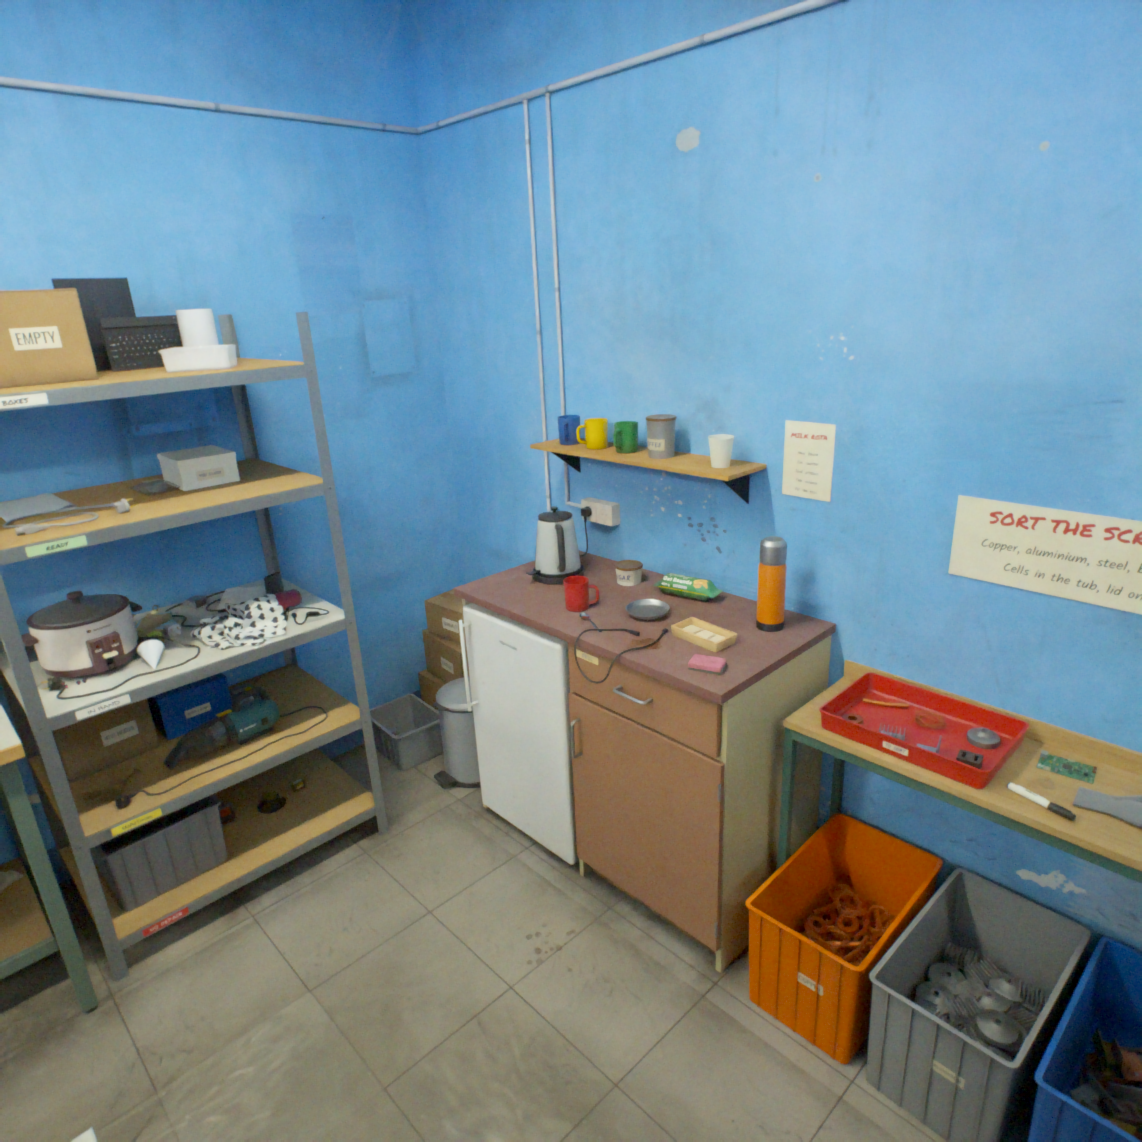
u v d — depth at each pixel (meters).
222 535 2.738
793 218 1.952
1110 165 1.472
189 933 2.374
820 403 2.034
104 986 2.202
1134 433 1.558
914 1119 1.757
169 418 2.536
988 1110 1.601
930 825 2.136
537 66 2.420
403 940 2.313
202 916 2.439
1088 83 1.463
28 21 2.080
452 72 2.704
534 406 2.866
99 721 2.334
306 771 2.946
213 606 2.624
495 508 3.219
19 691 1.902
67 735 2.277
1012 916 1.959
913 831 2.180
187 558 2.672
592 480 2.747
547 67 2.393
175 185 2.403
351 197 2.797
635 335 2.426
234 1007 2.117
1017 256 1.622
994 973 1.946
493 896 2.466
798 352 2.041
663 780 2.077
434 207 2.977
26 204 2.161
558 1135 1.757
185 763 2.387
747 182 2.016
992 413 1.739
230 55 2.431
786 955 1.909
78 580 2.454
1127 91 1.425
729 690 1.847
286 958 2.270
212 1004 2.129
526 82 2.471
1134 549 1.607
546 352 2.741
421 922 2.377
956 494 1.844
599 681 2.106
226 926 2.396
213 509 2.119
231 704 2.640
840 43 1.761
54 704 2.010
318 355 2.839
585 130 2.352
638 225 2.304
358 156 2.782
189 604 2.606
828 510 2.102
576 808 2.417
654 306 2.342
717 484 2.351
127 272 2.365
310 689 2.811
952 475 1.839
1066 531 1.690
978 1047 1.565
